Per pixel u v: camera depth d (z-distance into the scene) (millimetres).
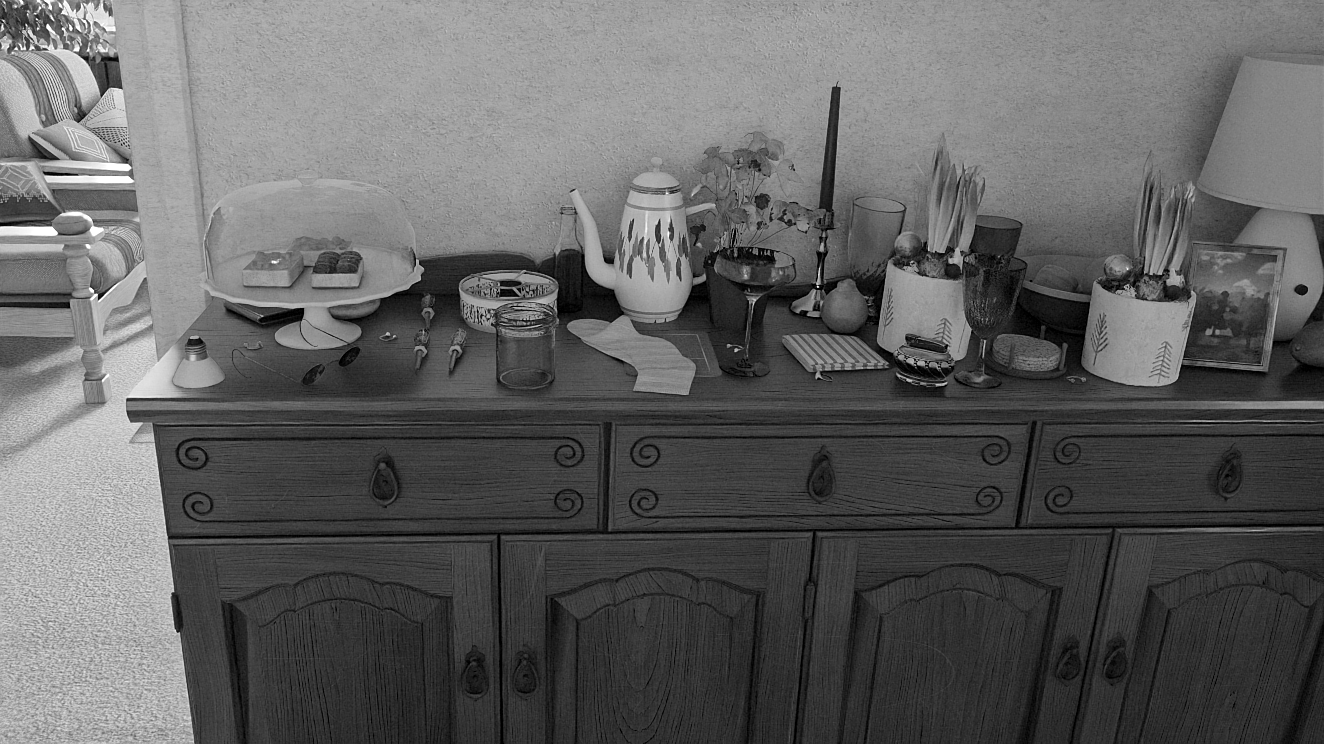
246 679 1613
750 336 1725
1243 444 1607
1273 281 1631
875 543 1613
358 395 1459
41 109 4448
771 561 1608
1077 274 1895
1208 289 1653
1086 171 1912
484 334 1690
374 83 1762
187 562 1530
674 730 1699
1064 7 1812
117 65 5784
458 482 1523
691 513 1570
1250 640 1733
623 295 1752
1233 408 1560
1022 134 1880
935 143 1873
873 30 1799
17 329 3441
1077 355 1699
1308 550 1682
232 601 1561
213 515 1509
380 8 1724
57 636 2401
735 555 1600
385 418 1462
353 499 1518
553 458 1522
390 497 1522
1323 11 1851
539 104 1795
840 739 1736
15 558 2680
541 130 1810
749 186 1871
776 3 1772
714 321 1761
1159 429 1587
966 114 1860
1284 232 1743
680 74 1798
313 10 1717
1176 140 1907
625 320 1691
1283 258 1624
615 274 1756
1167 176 1928
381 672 1619
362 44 1740
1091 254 1966
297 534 1536
